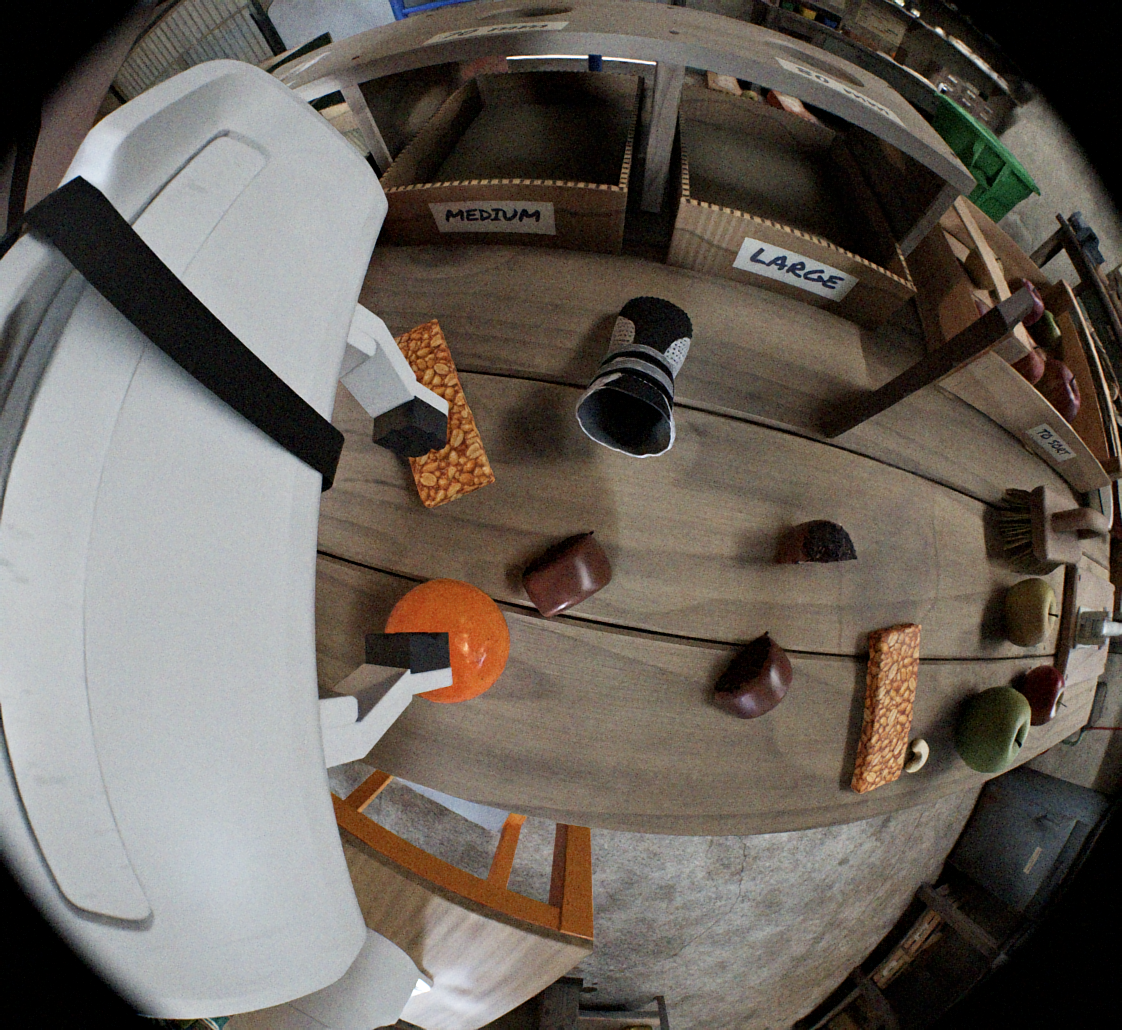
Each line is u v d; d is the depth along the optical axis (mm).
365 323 85
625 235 242
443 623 152
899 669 165
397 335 242
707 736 187
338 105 251
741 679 176
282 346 55
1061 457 143
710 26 104
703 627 197
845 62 100
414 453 117
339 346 68
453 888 235
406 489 223
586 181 233
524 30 105
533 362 229
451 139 255
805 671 186
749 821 173
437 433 108
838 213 215
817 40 598
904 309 215
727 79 685
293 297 57
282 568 51
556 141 246
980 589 175
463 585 173
